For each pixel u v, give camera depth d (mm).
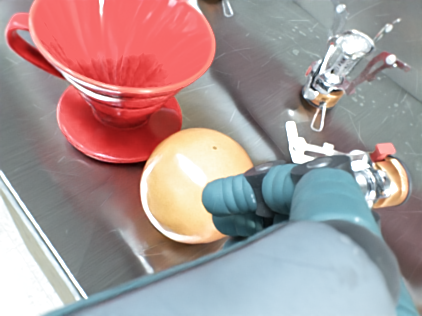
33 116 281
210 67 369
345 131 366
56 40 228
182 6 259
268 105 359
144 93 200
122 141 273
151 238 249
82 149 265
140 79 288
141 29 273
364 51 320
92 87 196
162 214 206
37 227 234
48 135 275
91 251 234
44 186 251
